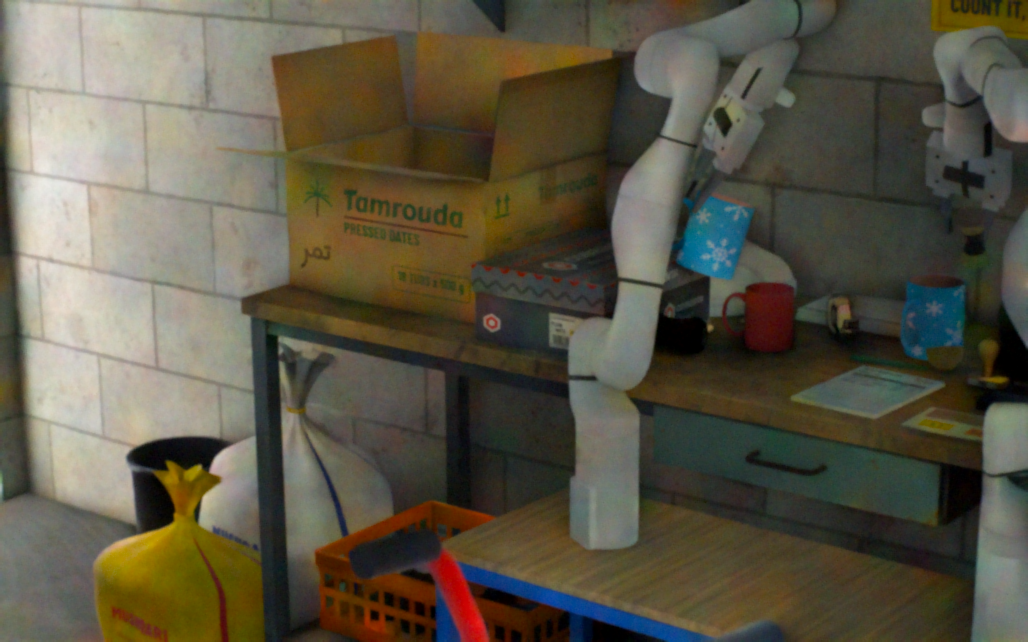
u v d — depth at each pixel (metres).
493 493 4.358
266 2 4.456
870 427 3.047
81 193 4.957
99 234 4.948
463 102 3.990
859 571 2.973
